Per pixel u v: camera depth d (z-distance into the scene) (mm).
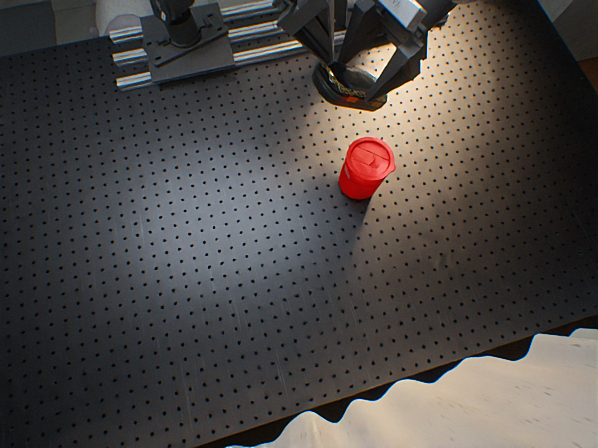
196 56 681
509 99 699
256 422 515
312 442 404
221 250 592
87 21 1833
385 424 416
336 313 565
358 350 548
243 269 583
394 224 613
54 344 541
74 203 611
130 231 598
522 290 583
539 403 360
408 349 551
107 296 565
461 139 674
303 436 433
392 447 350
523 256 601
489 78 714
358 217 616
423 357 548
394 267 598
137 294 567
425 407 416
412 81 714
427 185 638
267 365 539
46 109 667
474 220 619
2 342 540
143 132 657
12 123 657
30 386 522
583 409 318
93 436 504
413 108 687
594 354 443
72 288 567
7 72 691
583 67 1816
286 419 1222
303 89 695
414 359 546
